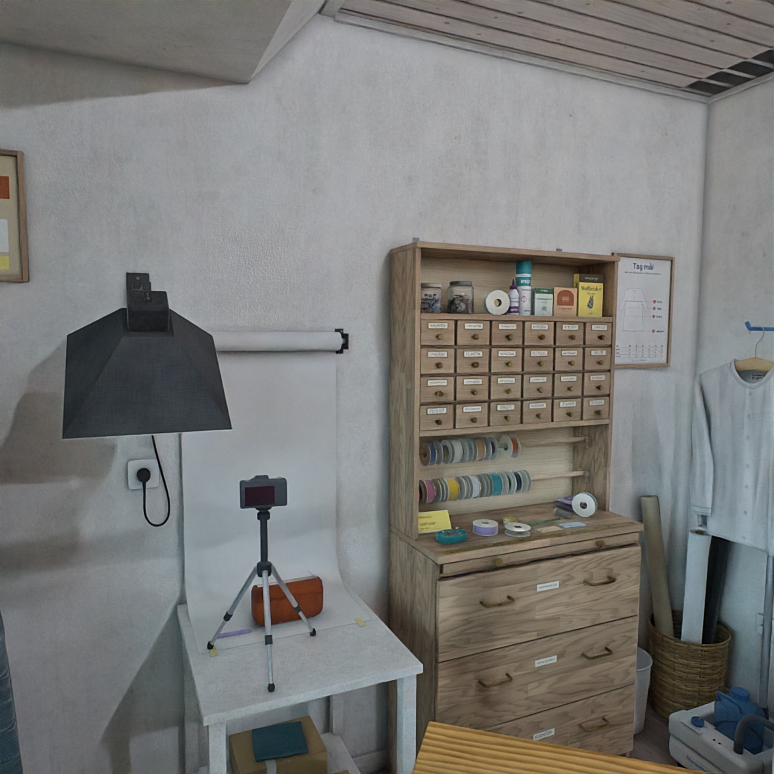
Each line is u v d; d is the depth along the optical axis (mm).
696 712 2172
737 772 1907
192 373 1308
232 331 1822
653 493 2580
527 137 2186
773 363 1906
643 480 2550
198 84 1729
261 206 1827
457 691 1822
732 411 2026
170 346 1283
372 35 1924
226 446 1813
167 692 1830
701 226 2568
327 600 1840
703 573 2253
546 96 2204
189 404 1314
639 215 2426
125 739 1792
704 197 2554
